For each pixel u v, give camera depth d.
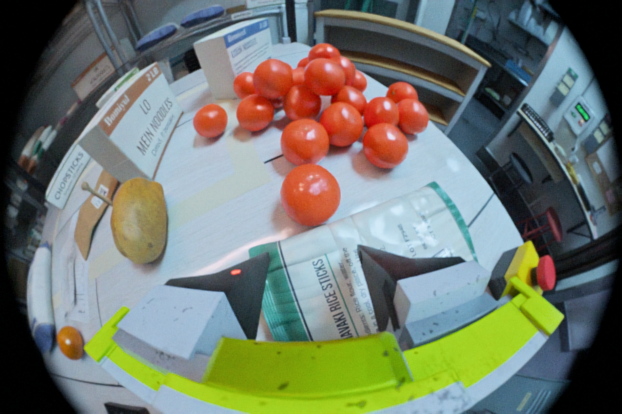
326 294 0.114
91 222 0.172
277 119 0.269
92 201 0.201
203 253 0.174
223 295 0.053
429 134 0.258
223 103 0.306
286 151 0.190
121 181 0.192
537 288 0.086
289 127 0.186
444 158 0.233
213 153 0.240
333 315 0.107
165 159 0.243
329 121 0.197
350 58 0.964
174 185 0.217
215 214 0.195
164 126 0.244
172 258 0.170
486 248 0.167
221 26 0.656
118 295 0.139
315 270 0.121
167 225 0.189
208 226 0.189
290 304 0.114
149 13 0.321
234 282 0.064
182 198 0.206
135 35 0.363
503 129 0.929
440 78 0.937
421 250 0.125
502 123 0.911
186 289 0.053
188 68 0.565
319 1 1.854
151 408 0.070
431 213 0.139
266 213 0.195
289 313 0.113
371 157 0.198
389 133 0.178
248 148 0.240
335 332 0.102
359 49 1.048
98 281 0.142
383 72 0.971
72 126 0.404
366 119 0.221
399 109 0.223
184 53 0.520
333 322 0.105
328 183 0.153
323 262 0.124
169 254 0.172
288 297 0.116
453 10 0.633
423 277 0.051
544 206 0.715
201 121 0.213
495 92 1.647
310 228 0.187
